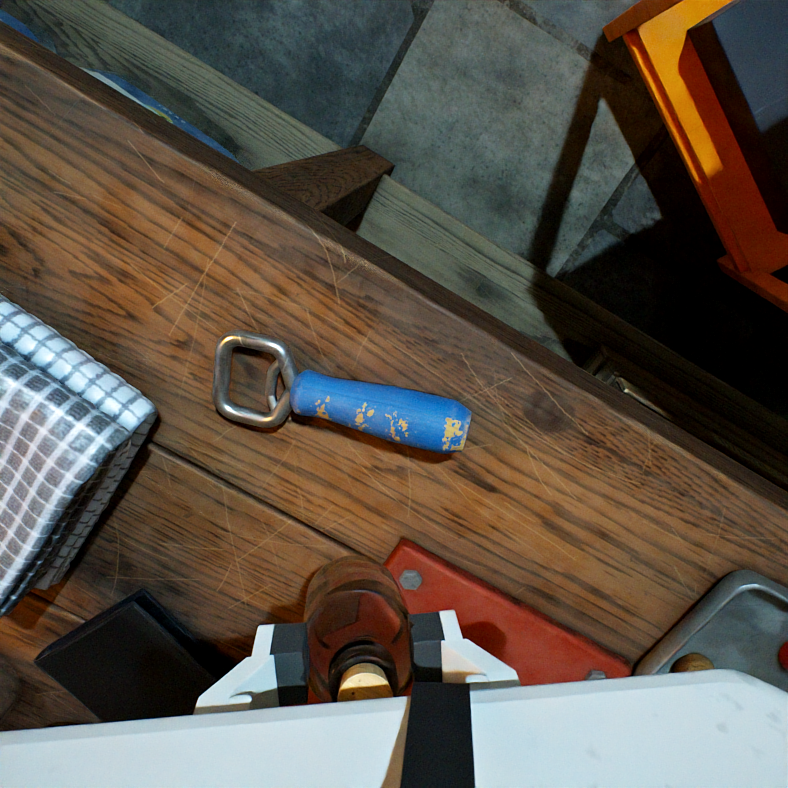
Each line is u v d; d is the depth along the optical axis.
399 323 0.339
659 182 1.079
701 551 0.374
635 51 0.893
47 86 0.312
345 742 0.138
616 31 0.912
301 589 0.422
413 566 0.387
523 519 0.380
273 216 0.324
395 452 0.372
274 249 0.331
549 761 0.131
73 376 0.340
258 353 0.356
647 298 1.160
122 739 0.142
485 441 0.362
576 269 1.154
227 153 0.935
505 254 1.009
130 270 0.345
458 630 0.189
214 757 0.136
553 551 0.386
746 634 0.389
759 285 0.929
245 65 1.083
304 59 1.068
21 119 0.320
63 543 0.376
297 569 0.416
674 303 1.158
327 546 0.405
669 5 0.669
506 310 1.045
